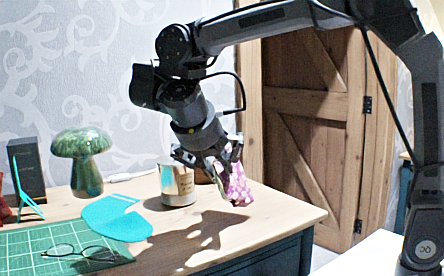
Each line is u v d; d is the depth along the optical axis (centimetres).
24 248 50.7
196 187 86.5
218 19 42.1
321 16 37.0
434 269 34.7
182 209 73.3
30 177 69.4
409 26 31.0
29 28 76.2
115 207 72.4
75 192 75.5
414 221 33.7
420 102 33.4
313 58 203.8
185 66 51.3
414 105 34.4
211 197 80.0
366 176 191.1
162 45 46.6
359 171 191.3
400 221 193.4
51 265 47.0
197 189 85.1
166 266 51.0
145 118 100.3
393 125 181.0
